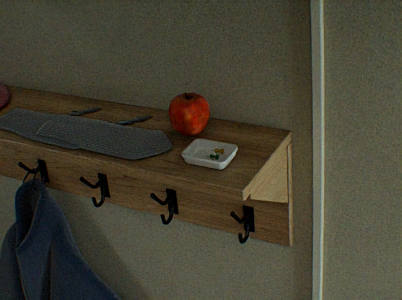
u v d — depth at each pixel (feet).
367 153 3.737
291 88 3.773
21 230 4.957
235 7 3.694
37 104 4.512
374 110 3.591
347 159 3.818
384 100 3.534
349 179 3.875
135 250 5.062
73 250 4.994
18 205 4.973
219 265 4.715
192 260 4.820
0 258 5.490
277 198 3.899
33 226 4.883
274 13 3.600
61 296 5.057
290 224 4.164
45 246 4.999
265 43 3.714
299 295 4.495
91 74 4.429
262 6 3.613
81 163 3.880
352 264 4.158
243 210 4.269
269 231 4.261
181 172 3.609
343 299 4.329
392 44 3.364
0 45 4.710
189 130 3.852
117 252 5.175
